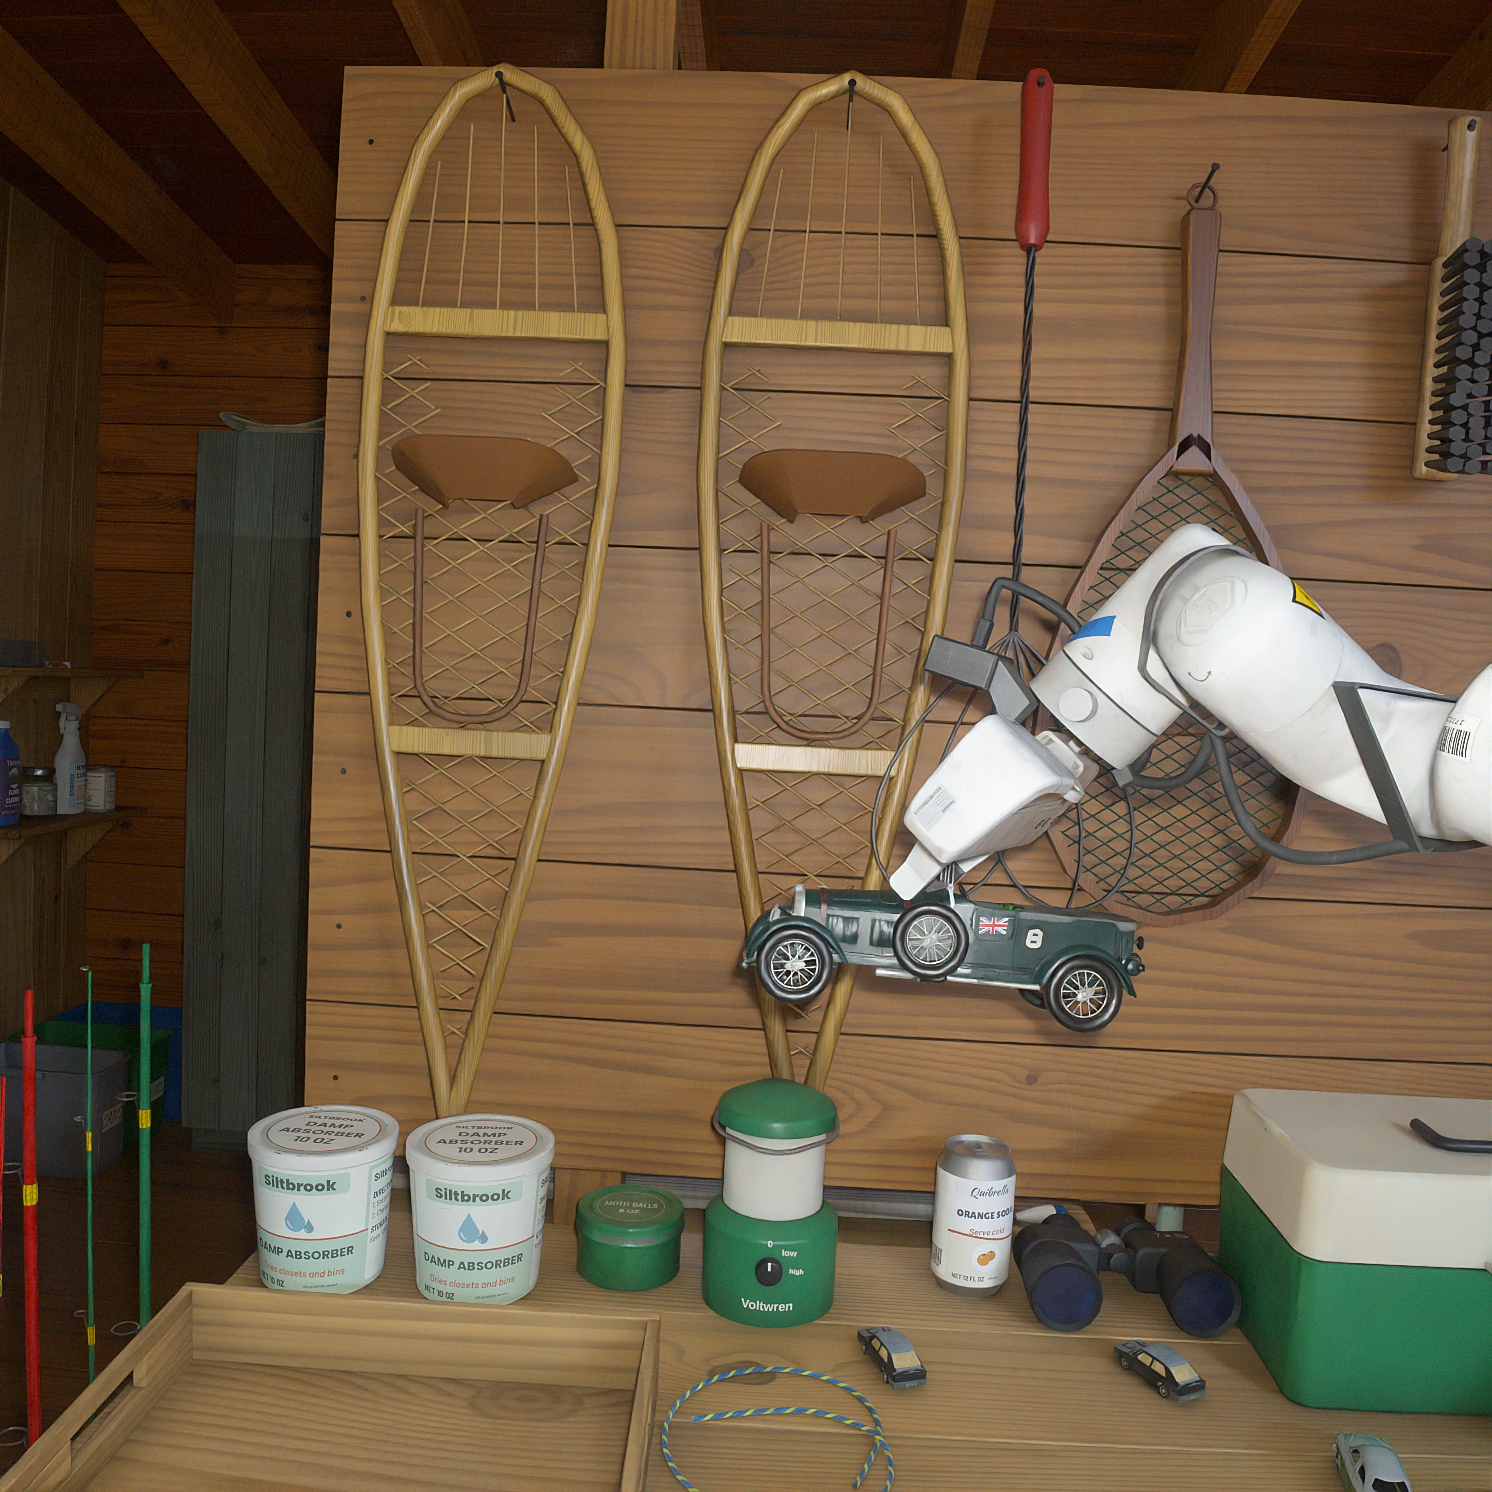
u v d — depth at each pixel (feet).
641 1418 2.337
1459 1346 2.723
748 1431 2.626
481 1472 2.404
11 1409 6.284
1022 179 3.230
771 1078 3.287
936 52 7.337
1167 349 3.449
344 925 3.623
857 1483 2.445
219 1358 2.733
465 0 7.053
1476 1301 2.712
